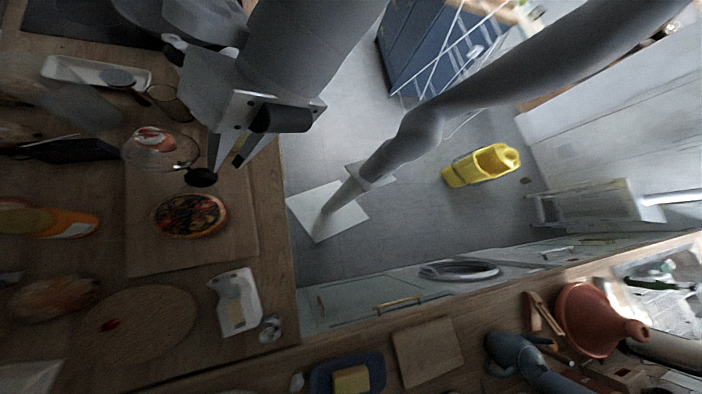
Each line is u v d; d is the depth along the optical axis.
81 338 0.379
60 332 0.382
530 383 0.610
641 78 1.730
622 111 1.845
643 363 0.805
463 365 0.594
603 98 1.943
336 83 1.935
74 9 0.558
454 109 0.376
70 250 0.419
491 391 0.595
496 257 1.355
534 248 1.603
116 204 0.464
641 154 1.773
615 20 0.192
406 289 0.946
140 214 0.454
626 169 1.860
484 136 2.374
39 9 0.532
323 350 0.500
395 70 1.933
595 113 2.002
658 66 1.647
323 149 1.680
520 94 0.272
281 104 0.191
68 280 0.380
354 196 0.880
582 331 0.678
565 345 0.726
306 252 1.400
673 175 1.638
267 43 0.143
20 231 0.335
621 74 1.826
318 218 1.483
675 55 1.573
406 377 0.524
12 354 0.358
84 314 0.398
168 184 0.488
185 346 0.428
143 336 0.405
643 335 0.634
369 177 0.644
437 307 0.623
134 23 0.547
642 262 1.020
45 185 0.437
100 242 0.436
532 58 0.238
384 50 2.067
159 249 0.446
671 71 1.596
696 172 1.546
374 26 2.368
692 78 1.511
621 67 1.822
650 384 0.645
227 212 0.446
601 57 0.215
